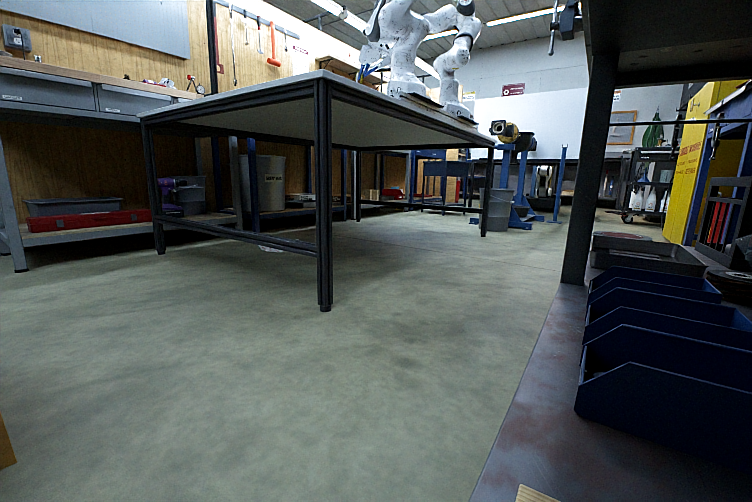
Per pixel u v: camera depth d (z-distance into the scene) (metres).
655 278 0.620
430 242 2.247
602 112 0.677
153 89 1.660
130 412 0.586
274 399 0.639
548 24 5.590
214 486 0.452
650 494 0.245
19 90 1.277
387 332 0.932
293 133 2.127
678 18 0.480
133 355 0.773
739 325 0.419
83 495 0.426
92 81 1.451
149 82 1.803
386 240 2.278
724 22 0.480
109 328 0.902
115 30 1.887
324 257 1.011
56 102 1.380
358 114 1.423
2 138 1.589
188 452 0.507
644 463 0.274
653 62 1.142
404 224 3.070
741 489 0.247
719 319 0.452
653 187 3.441
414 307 1.117
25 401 0.597
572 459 0.279
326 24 5.816
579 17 1.021
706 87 2.018
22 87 1.283
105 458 0.486
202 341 0.852
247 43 2.567
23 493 0.421
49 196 1.778
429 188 5.633
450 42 6.550
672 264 0.808
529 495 0.227
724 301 0.671
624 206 3.878
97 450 0.500
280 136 2.265
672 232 2.358
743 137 1.776
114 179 2.025
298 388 0.675
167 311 1.028
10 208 1.310
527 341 0.896
